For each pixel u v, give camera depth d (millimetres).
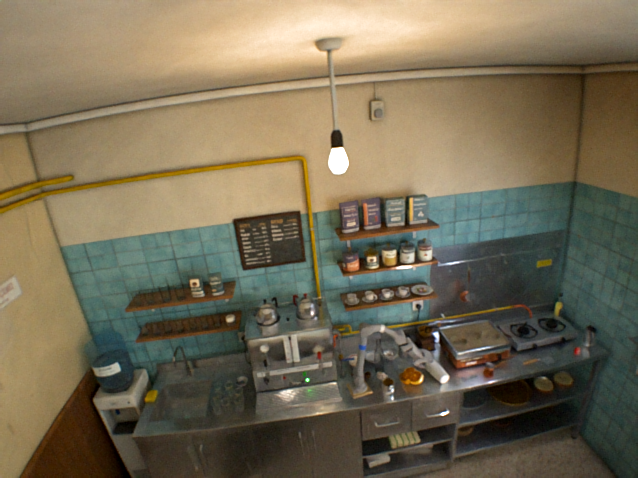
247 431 2160
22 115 1588
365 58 1481
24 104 1279
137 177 2142
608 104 2068
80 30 596
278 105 2128
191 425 2156
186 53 969
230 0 590
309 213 2332
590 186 2350
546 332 2492
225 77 1584
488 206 2494
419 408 2239
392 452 2434
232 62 1224
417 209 2295
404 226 2308
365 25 889
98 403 2334
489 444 2534
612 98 2025
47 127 2017
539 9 771
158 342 2605
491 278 2701
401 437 2521
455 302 2741
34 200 2032
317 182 2314
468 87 2196
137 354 2623
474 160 2368
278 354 2258
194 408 2513
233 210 2322
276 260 2462
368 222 2303
